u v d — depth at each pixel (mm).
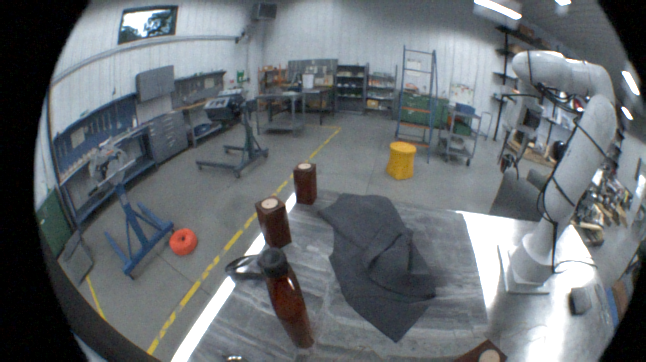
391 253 450
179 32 2628
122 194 913
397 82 5590
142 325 657
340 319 337
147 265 1148
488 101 4979
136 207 1794
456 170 3066
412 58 5122
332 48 5527
